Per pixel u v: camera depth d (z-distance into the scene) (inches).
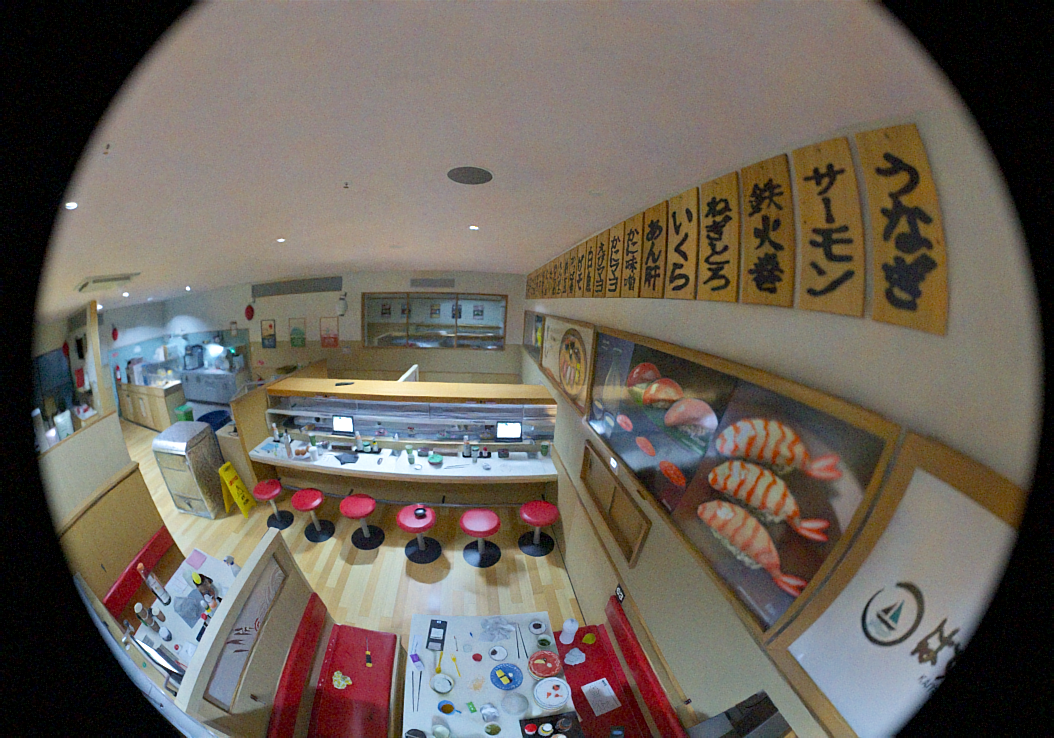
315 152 24.31
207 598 17.50
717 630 23.40
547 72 16.23
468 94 19.45
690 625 28.53
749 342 27.45
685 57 11.03
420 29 9.50
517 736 20.34
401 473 92.75
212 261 63.00
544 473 103.40
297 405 106.04
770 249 22.36
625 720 26.57
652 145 26.67
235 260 73.99
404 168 35.83
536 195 50.18
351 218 58.32
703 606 27.56
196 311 146.05
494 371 221.86
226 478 68.49
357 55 10.37
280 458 82.49
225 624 12.25
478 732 20.35
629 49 11.87
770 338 24.36
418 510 87.58
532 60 14.63
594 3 7.59
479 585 78.59
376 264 151.12
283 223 49.81
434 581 77.00
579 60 14.23
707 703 17.71
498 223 72.35
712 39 8.03
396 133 25.20
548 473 103.57
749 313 27.22
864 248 11.63
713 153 24.36
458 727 20.69
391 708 25.52
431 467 99.39
